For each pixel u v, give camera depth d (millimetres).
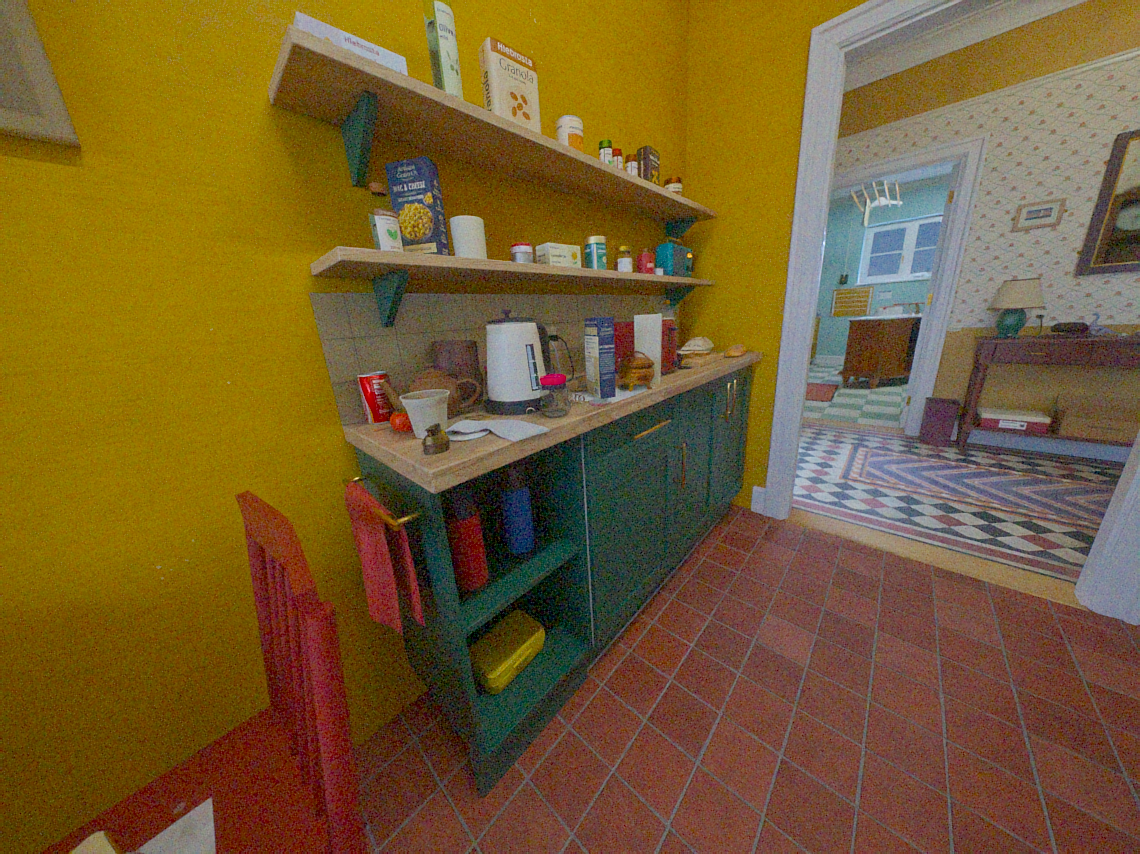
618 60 1345
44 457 544
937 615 1271
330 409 818
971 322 2591
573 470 904
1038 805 780
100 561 600
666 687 1090
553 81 1140
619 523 1056
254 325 701
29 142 496
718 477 1633
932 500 1991
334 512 855
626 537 1099
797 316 1628
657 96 1556
